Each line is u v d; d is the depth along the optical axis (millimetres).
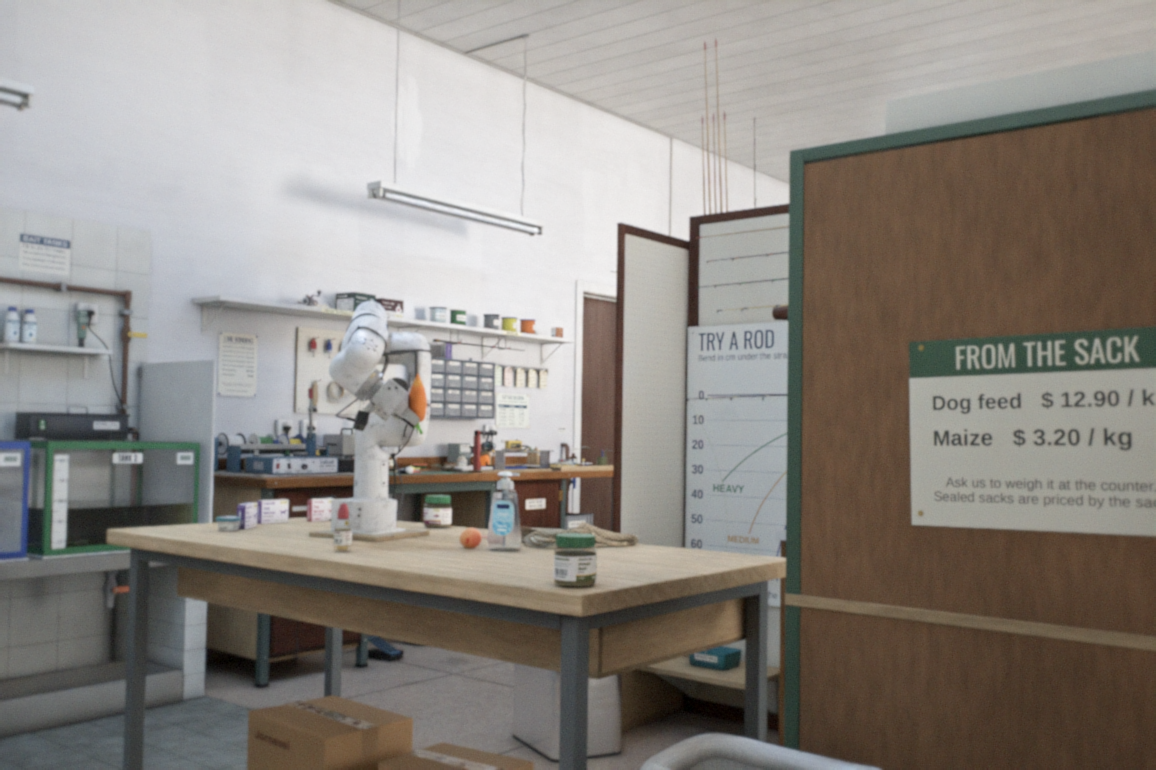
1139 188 1569
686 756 1770
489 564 2078
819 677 1852
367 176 5909
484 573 1944
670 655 2042
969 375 1710
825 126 7894
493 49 6424
